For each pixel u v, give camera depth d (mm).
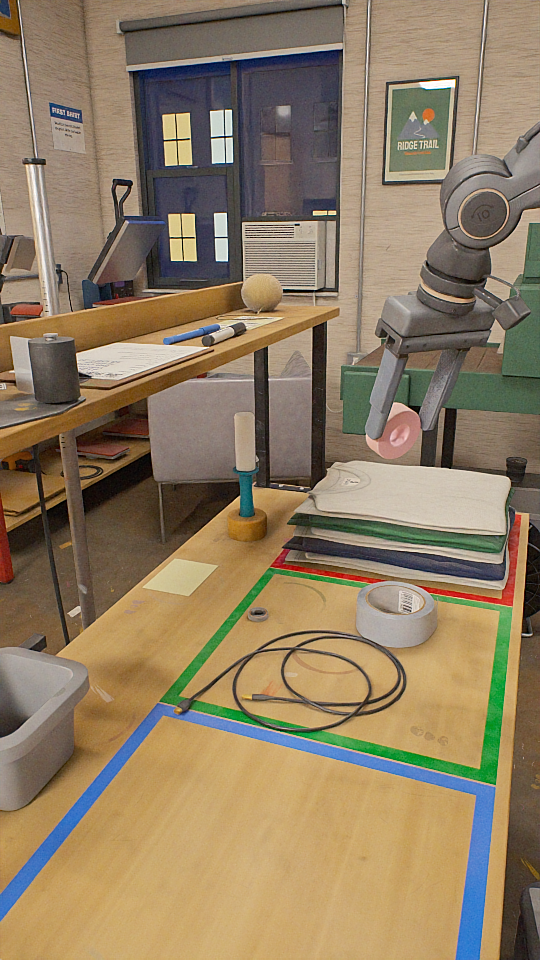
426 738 782
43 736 670
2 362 766
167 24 3511
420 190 3390
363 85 3326
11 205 3353
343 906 589
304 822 674
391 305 732
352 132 3412
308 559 1200
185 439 2836
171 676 897
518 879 1441
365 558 1156
